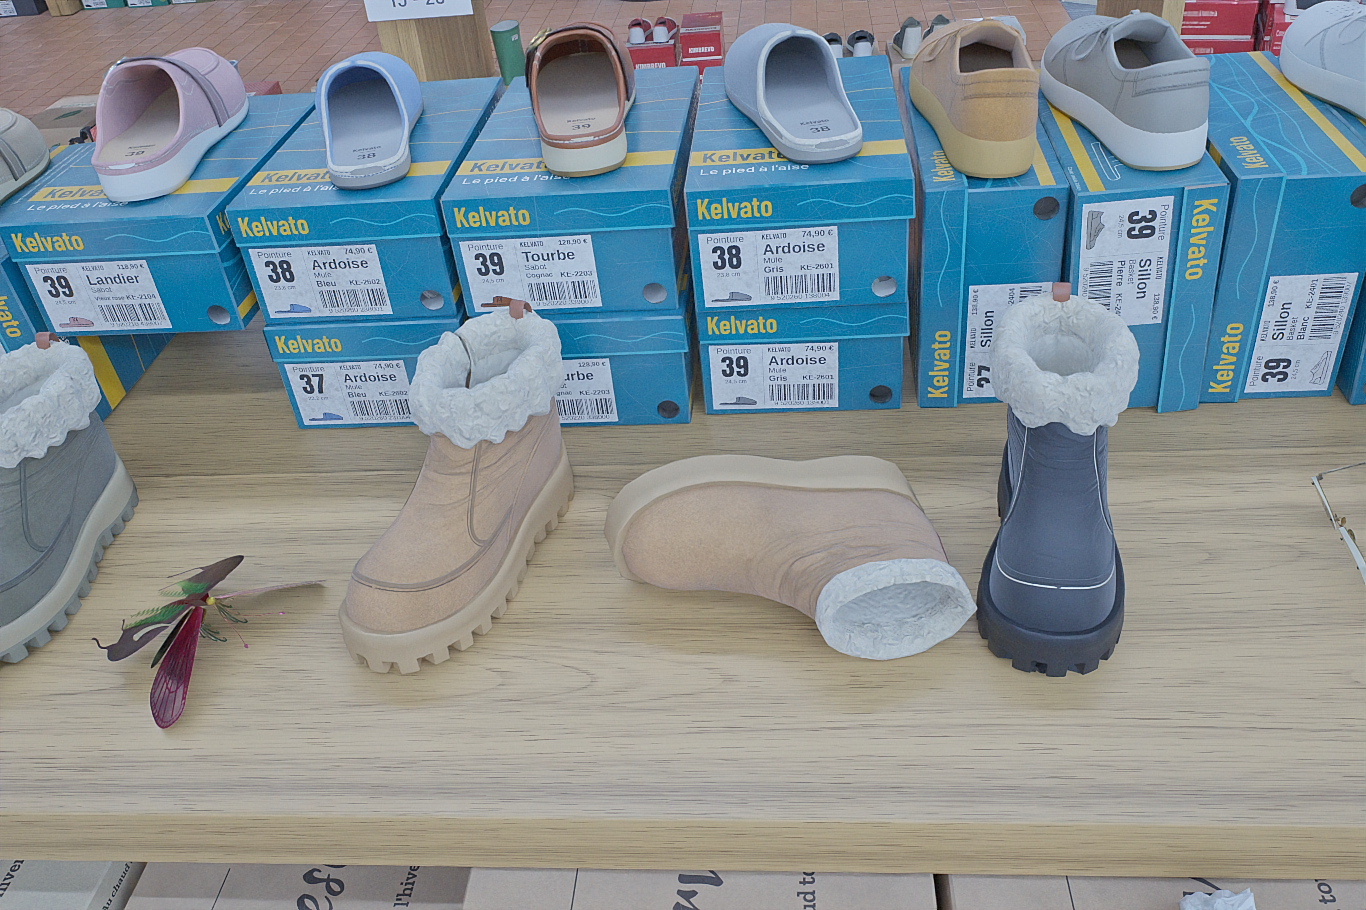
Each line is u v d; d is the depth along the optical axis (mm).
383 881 967
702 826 764
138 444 1184
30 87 5048
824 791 768
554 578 962
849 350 1077
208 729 861
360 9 5602
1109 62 994
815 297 1034
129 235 1048
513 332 974
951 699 821
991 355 908
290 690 886
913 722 808
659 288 1082
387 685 881
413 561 870
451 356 945
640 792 781
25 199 1209
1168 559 915
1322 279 998
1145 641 848
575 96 1142
